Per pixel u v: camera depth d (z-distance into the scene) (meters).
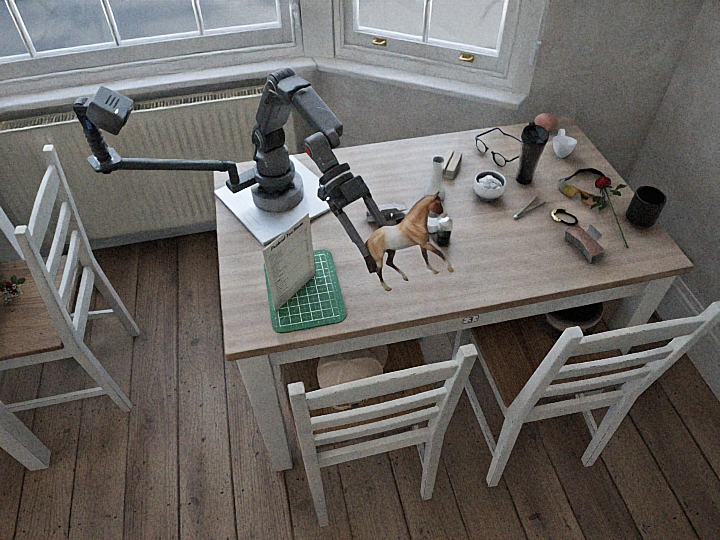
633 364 1.271
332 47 2.004
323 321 1.275
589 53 1.782
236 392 1.995
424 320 1.289
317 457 1.327
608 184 1.520
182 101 1.984
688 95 1.869
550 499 1.723
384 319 1.281
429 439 1.453
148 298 2.293
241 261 1.408
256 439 1.872
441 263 1.396
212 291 2.315
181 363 2.079
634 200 1.431
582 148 1.716
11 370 2.060
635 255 1.407
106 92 1.055
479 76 1.877
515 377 1.507
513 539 1.646
